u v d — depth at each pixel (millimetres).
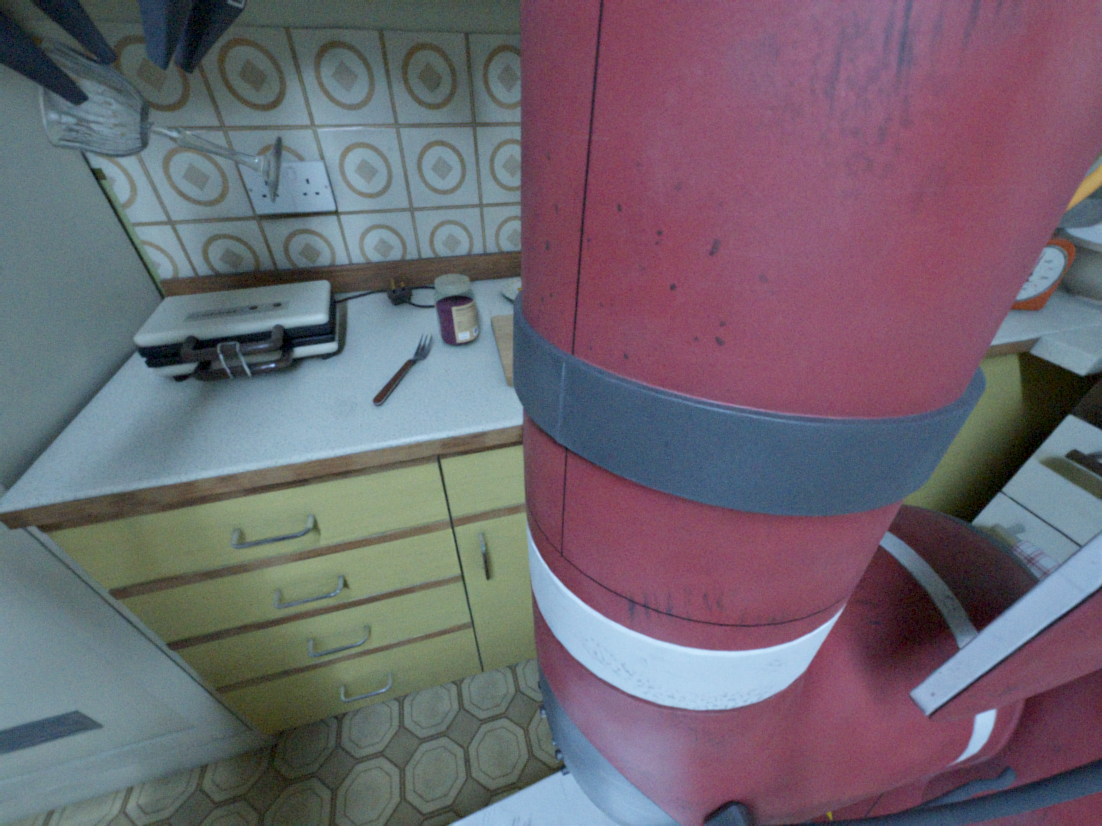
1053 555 922
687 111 57
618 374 80
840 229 57
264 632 806
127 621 727
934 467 89
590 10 62
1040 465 918
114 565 632
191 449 597
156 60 360
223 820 984
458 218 1013
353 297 997
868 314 62
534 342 94
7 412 566
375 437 620
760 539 88
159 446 601
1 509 519
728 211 60
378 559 775
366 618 865
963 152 52
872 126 51
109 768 960
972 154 52
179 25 345
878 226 56
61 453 589
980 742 205
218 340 701
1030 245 62
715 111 56
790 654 116
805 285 61
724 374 71
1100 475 790
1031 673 125
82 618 697
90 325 727
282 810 998
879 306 62
